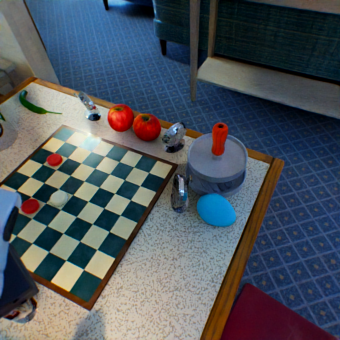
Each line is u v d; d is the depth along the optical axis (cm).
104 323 46.2
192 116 187.7
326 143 168.2
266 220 138.9
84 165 66.1
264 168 64.2
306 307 115.0
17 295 25.9
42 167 66.2
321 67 179.1
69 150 69.2
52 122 76.5
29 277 30.3
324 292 118.3
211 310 47.0
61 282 49.9
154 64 227.3
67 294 48.6
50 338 45.3
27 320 47.0
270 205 143.9
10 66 147.3
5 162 68.3
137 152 68.0
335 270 123.5
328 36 163.5
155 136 68.4
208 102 195.9
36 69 155.3
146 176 63.4
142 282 49.8
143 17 277.0
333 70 177.1
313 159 161.2
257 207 58.0
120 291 49.0
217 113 188.6
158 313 46.7
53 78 166.9
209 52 193.5
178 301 47.7
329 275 122.3
